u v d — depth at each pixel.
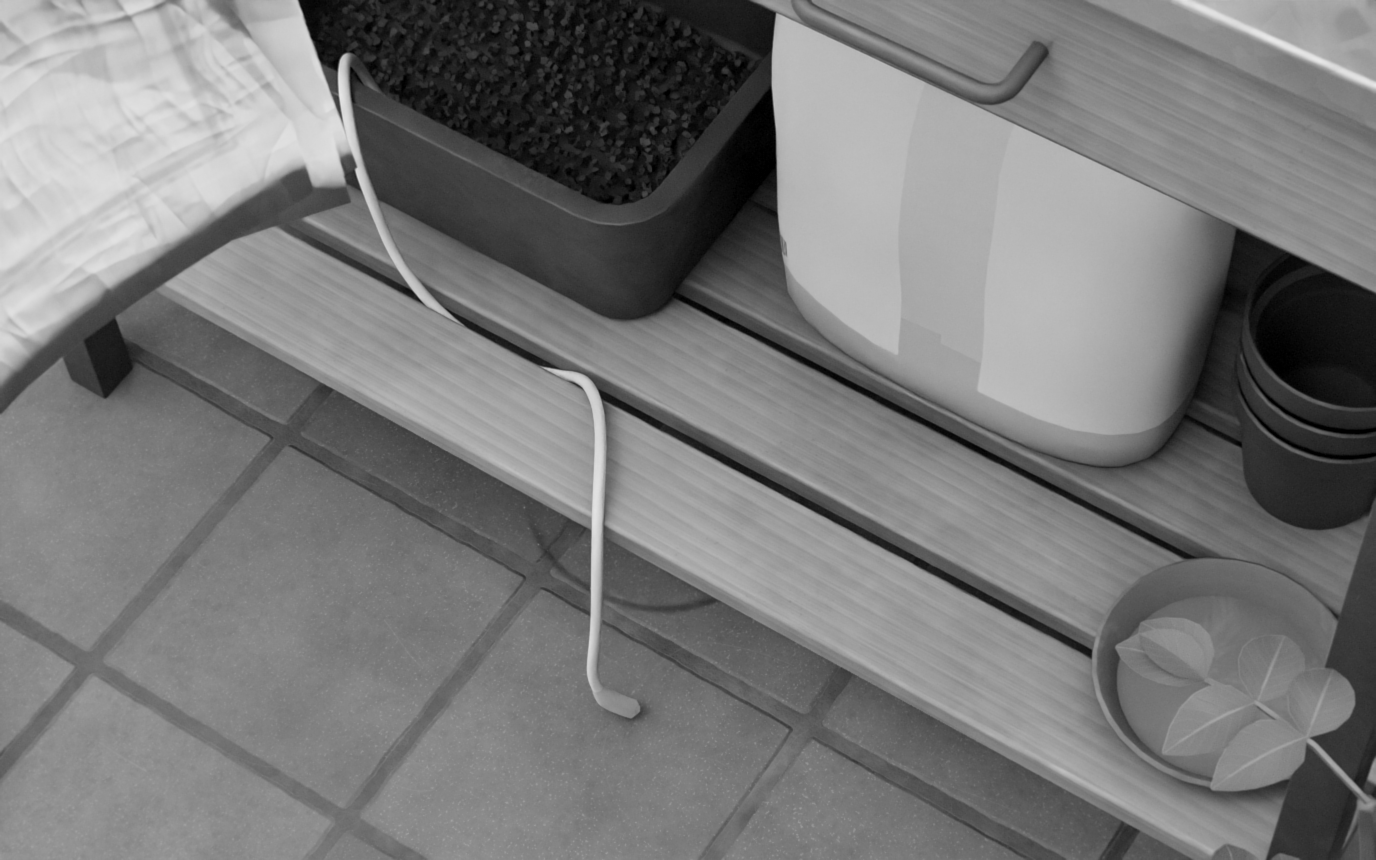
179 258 0.538
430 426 1.658
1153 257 1.450
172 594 1.825
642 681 1.781
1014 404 1.599
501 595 1.818
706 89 1.781
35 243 0.512
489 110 1.764
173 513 1.858
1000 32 1.077
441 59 1.794
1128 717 1.536
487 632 1.803
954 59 1.106
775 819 1.727
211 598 1.823
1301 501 1.570
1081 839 1.714
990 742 1.546
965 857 1.710
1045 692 1.552
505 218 1.657
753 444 1.644
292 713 1.776
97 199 0.517
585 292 1.677
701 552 1.606
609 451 1.644
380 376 1.677
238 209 0.543
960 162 1.462
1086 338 1.509
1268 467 1.560
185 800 1.745
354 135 1.620
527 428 1.655
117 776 1.755
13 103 0.492
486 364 1.680
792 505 1.621
